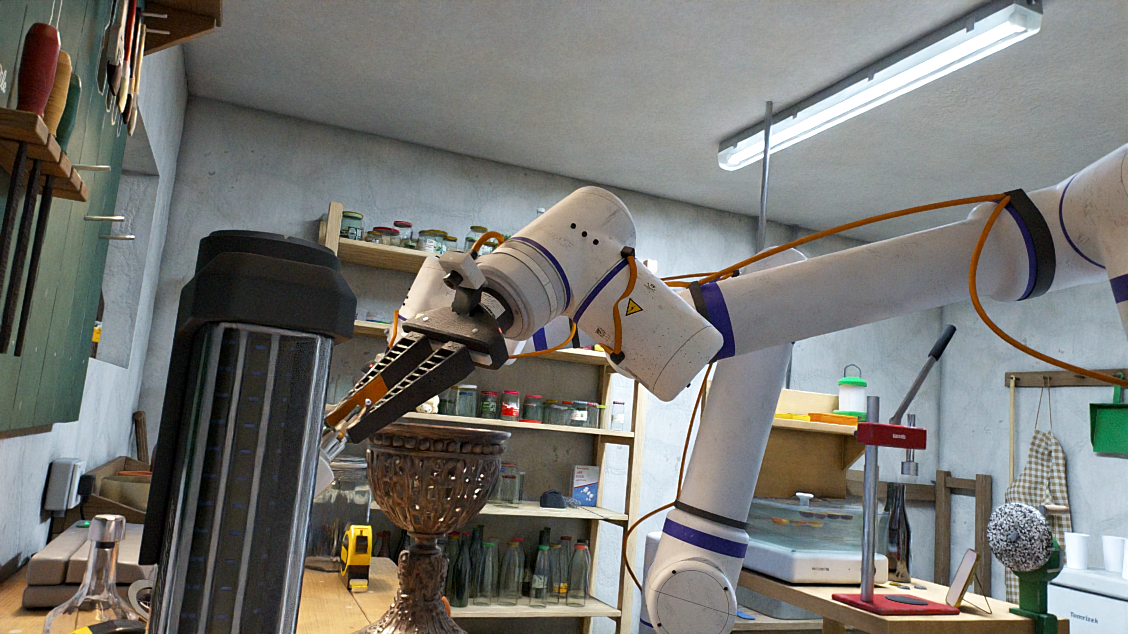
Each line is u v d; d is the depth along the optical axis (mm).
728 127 2855
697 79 2498
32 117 708
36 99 746
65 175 848
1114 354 3492
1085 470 3538
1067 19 1993
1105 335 3539
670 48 2316
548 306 833
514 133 3098
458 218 3363
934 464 4251
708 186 3531
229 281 195
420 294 1561
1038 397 3794
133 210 2441
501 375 3367
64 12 992
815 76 2410
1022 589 1836
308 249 214
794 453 2478
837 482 2532
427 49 2457
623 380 3589
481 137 3173
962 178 3158
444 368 747
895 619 1648
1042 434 3701
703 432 1505
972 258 945
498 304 812
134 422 2787
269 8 2291
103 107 1303
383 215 3242
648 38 2269
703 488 1466
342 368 3120
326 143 3177
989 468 3982
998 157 2913
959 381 4213
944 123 2663
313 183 3147
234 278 195
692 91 2587
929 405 4277
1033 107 2490
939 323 4361
